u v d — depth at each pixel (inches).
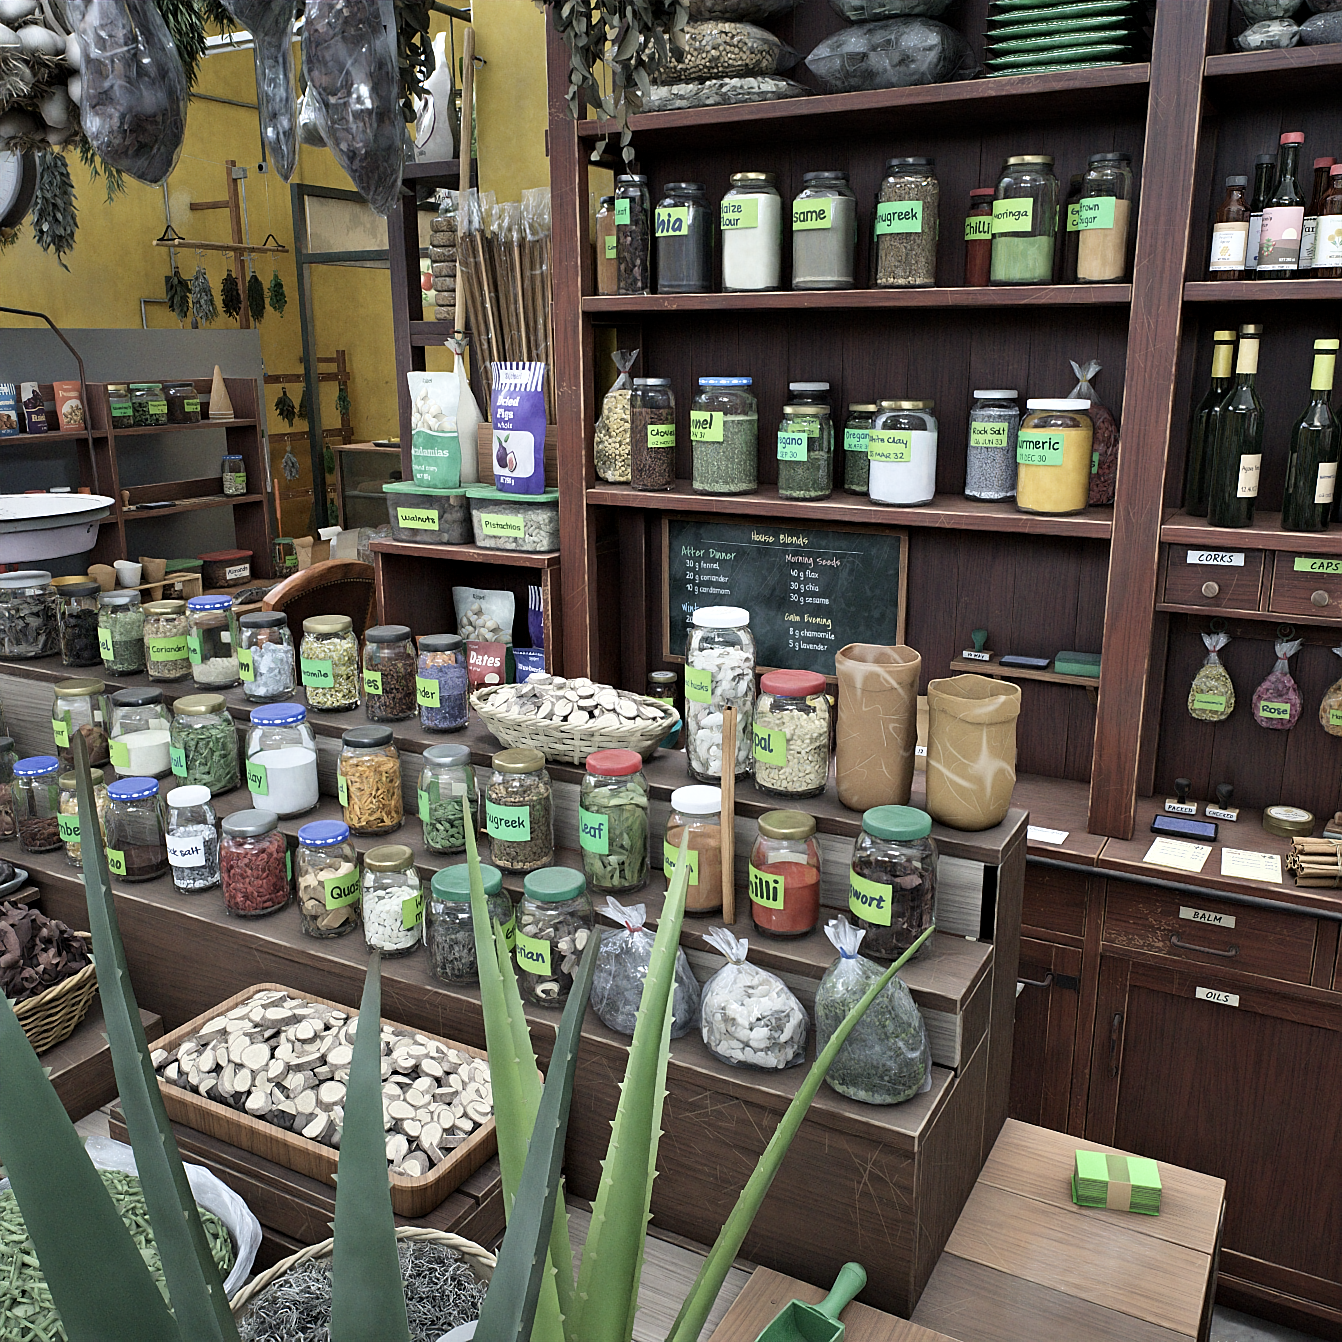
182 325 309.29
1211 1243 51.69
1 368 172.06
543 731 61.46
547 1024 53.00
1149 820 94.79
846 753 55.23
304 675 70.82
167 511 183.82
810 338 105.66
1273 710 91.76
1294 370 88.90
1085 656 98.64
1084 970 91.65
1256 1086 87.89
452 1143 47.32
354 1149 17.62
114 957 11.42
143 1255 40.80
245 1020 53.73
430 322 126.09
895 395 103.28
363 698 74.16
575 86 51.57
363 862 63.05
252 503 200.90
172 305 280.02
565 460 106.92
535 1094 27.83
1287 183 78.39
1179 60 78.27
